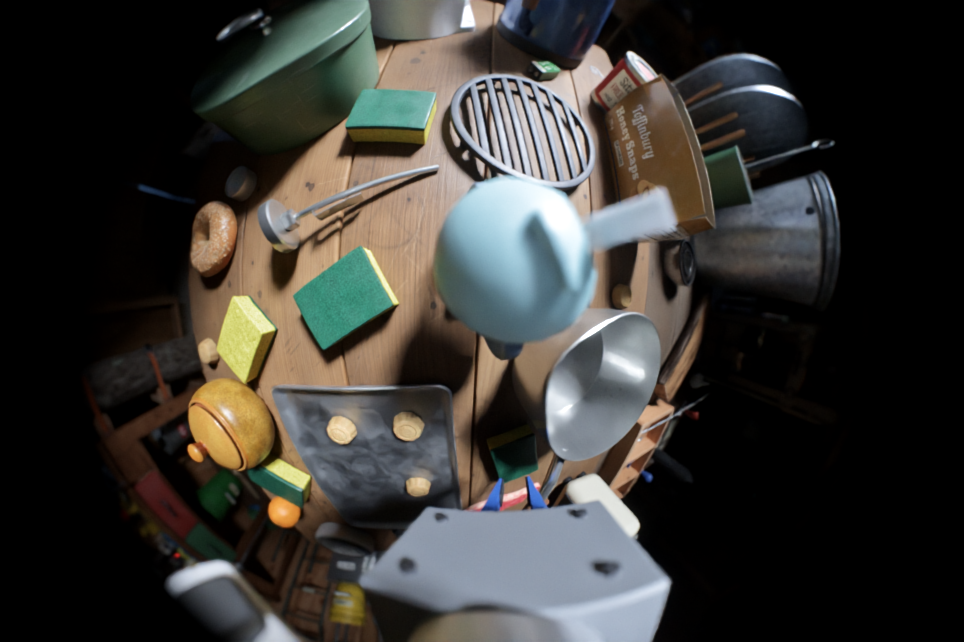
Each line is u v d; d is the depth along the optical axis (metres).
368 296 0.132
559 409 0.218
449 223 0.056
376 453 0.181
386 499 0.200
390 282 0.154
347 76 0.061
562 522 0.053
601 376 0.215
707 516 0.633
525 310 0.053
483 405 0.200
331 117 0.089
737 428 1.137
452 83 0.112
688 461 1.169
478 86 0.118
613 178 0.175
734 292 1.133
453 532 0.055
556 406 0.215
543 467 0.251
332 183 0.120
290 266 0.127
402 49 0.080
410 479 0.195
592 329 0.108
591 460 0.283
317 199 0.120
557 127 0.135
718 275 0.244
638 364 0.165
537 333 0.062
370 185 0.119
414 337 0.169
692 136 0.075
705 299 0.283
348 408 0.164
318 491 0.180
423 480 0.198
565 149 0.142
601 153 0.165
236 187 0.076
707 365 0.784
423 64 0.096
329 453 0.169
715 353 0.861
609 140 0.155
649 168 0.122
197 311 0.094
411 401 0.177
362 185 0.116
